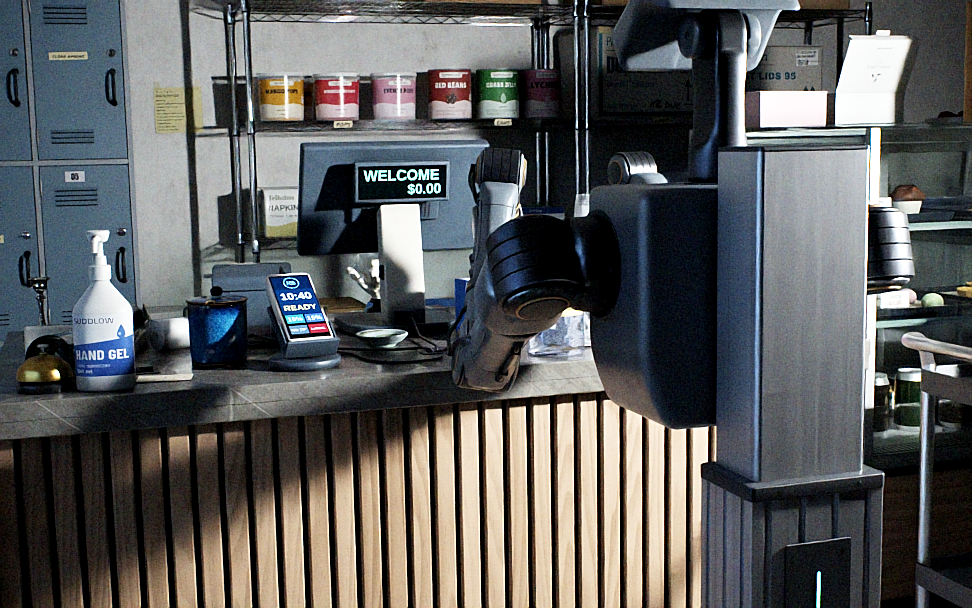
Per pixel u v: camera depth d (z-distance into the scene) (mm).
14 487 1898
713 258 1380
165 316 4644
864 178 1307
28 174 4047
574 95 4593
